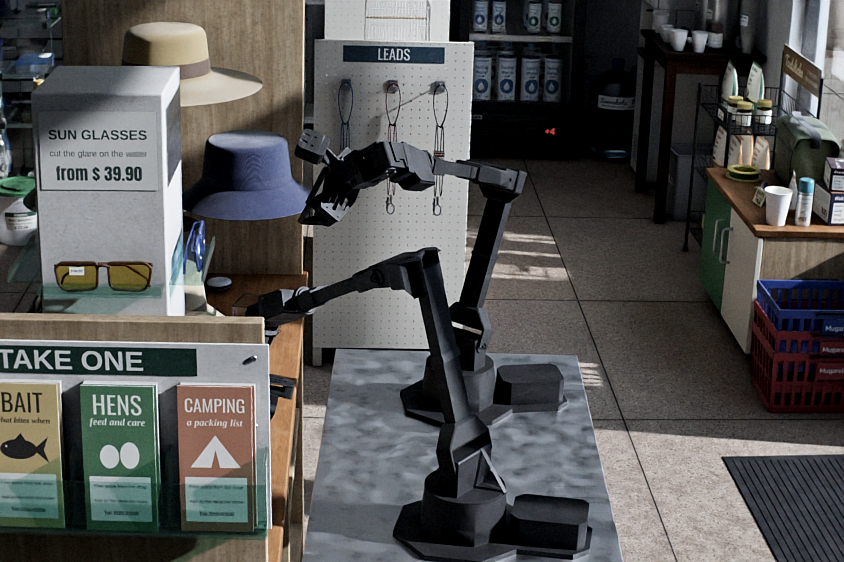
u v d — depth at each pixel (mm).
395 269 2109
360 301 4555
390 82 4312
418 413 2607
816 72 5150
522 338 4910
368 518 2260
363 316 4573
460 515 2155
